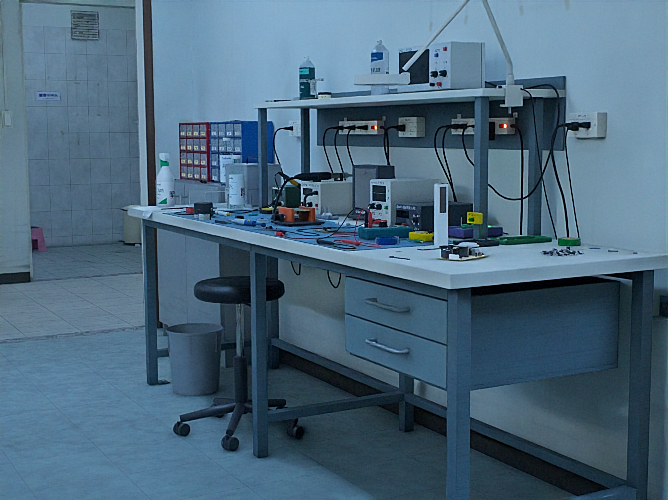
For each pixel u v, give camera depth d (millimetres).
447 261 2494
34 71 9508
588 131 2866
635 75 2746
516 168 3214
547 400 3150
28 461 3403
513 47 3191
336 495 3068
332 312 4363
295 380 4486
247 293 3513
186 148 5326
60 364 4824
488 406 3420
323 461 3384
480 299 2446
